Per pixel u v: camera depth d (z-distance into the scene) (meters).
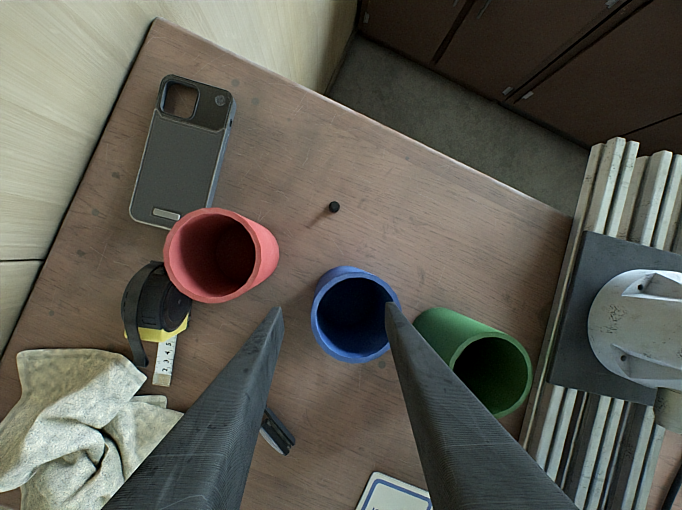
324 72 1.105
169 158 0.291
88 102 0.276
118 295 0.303
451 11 0.987
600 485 0.311
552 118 1.247
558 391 0.305
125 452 0.279
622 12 0.803
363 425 0.323
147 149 0.290
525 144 1.415
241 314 0.312
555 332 0.322
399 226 0.320
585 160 1.437
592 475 0.314
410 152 0.319
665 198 0.309
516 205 0.328
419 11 1.037
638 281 0.277
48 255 0.299
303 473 0.320
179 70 0.301
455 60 1.174
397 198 0.319
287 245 0.313
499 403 0.238
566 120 1.225
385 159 0.317
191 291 0.211
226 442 0.057
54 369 0.296
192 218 0.211
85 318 0.301
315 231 0.314
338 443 0.322
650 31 0.801
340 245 0.317
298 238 0.313
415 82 1.372
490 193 0.326
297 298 0.315
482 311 0.329
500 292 0.330
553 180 1.429
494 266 0.329
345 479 0.324
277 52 0.630
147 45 0.298
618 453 0.331
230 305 0.311
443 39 1.105
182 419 0.062
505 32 0.977
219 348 0.311
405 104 1.372
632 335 0.260
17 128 0.230
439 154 0.322
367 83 1.358
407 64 1.368
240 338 0.312
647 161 0.324
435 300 0.325
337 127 0.313
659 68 0.881
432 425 0.058
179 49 0.300
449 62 1.196
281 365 0.316
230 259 0.304
